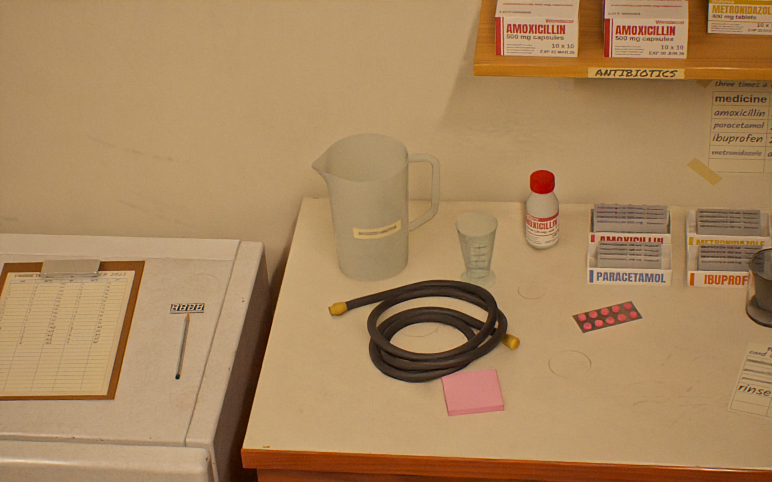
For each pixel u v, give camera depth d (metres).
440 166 2.941
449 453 2.512
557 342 2.678
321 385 2.632
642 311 2.722
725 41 2.595
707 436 2.511
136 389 2.738
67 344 2.820
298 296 2.791
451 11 2.769
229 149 2.967
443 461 2.508
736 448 2.490
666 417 2.544
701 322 2.696
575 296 2.757
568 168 2.916
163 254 2.987
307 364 2.669
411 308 2.734
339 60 2.843
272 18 2.811
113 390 2.734
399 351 2.639
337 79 2.864
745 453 2.482
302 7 2.793
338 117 2.906
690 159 2.881
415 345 2.689
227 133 2.948
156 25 2.841
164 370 2.768
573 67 2.569
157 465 2.612
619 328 2.695
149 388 2.738
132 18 2.838
